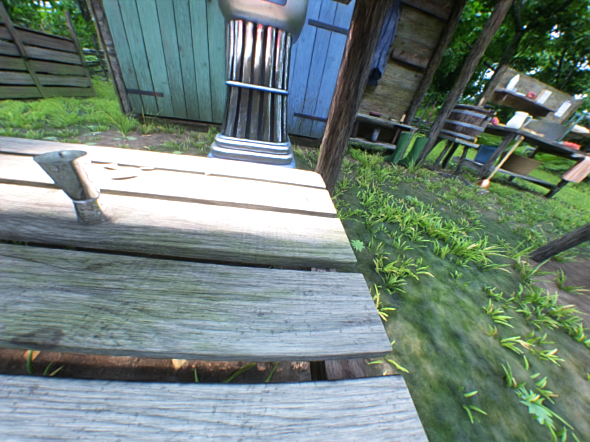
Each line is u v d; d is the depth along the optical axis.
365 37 0.316
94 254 0.178
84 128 1.288
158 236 0.218
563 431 0.276
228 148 0.802
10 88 1.748
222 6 0.556
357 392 0.127
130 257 0.185
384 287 0.530
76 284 0.150
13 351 0.257
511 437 0.278
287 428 0.105
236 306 0.166
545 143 1.936
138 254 0.468
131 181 0.311
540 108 2.187
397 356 0.372
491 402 0.319
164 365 0.293
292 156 0.886
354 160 1.763
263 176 0.425
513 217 1.316
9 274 0.143
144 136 1.336
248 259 0.230
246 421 0.105
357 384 0.131
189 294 0.166
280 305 0.175
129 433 0.090
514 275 0.685
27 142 0.376
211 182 0.359
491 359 0.391
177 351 0.128
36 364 0.252
